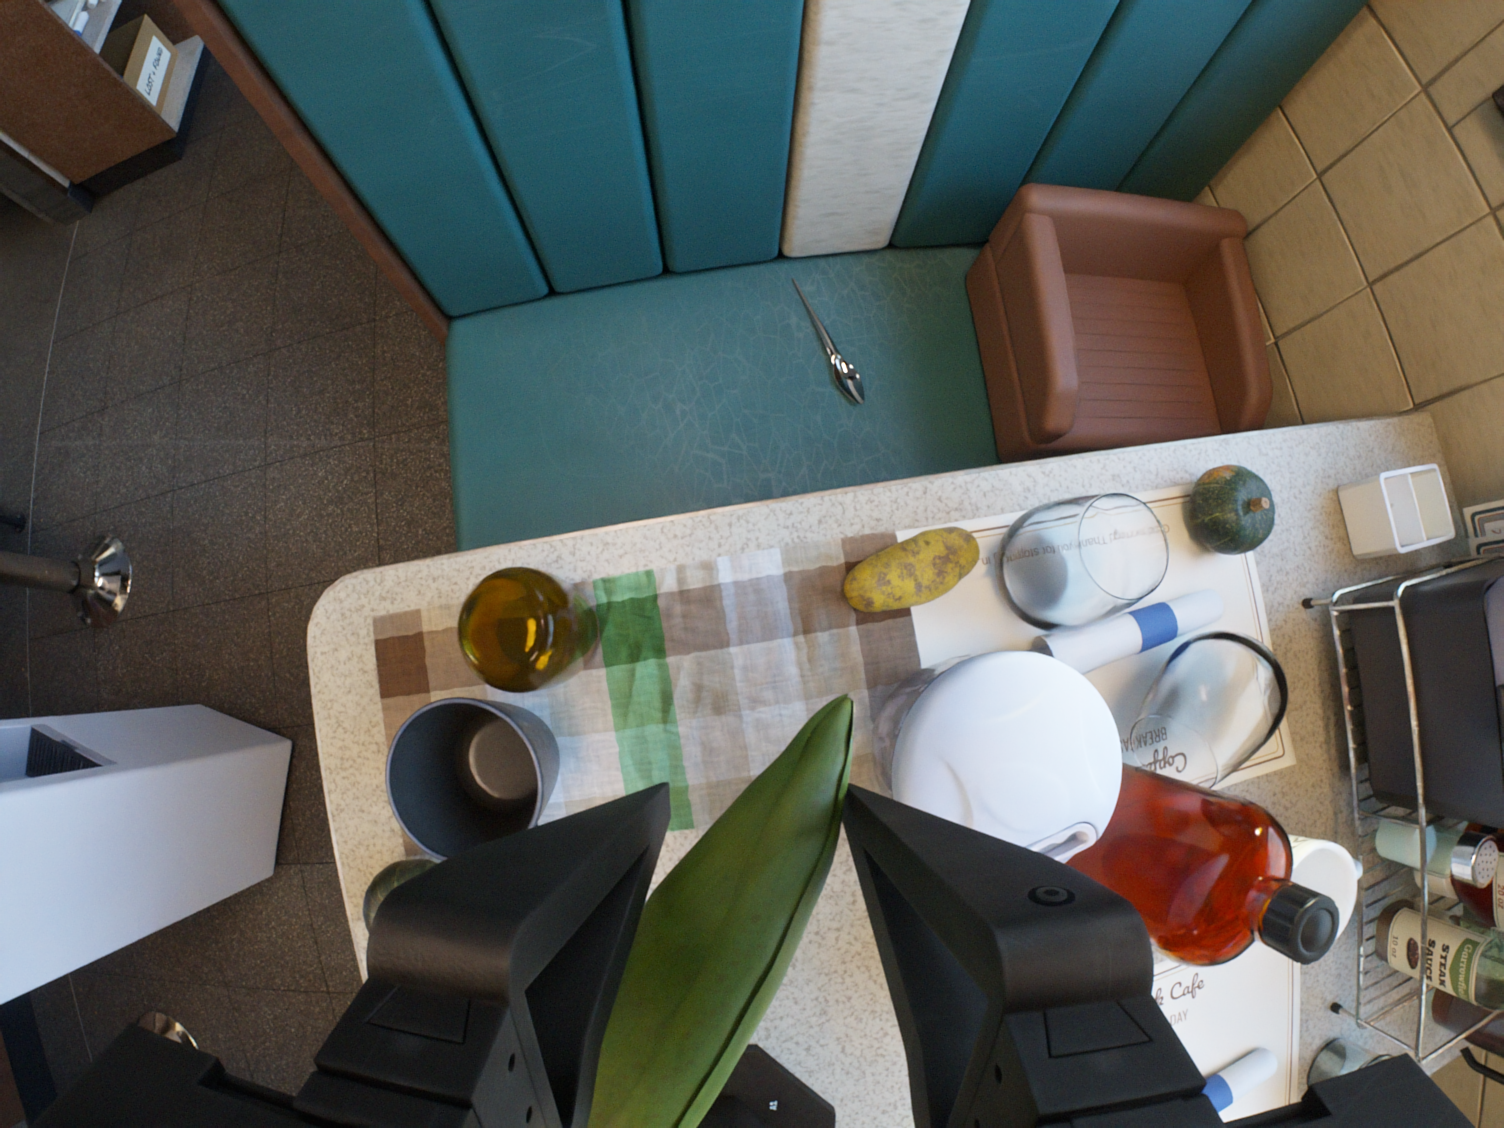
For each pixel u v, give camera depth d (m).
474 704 0.325
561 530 0.721
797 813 0.118
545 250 0.662
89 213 1.346
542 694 0.409
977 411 0.739
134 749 0.780
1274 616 0.412
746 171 0.593
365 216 0.548
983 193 0.658
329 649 0.414
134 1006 1.033
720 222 0.668
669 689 0.407
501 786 0.394
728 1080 0.361
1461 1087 0.382
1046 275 0.573
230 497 1.208
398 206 0.542
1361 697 0.362
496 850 0.084
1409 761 0.314
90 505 1.212
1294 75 0.452
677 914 0.110
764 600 0.417
